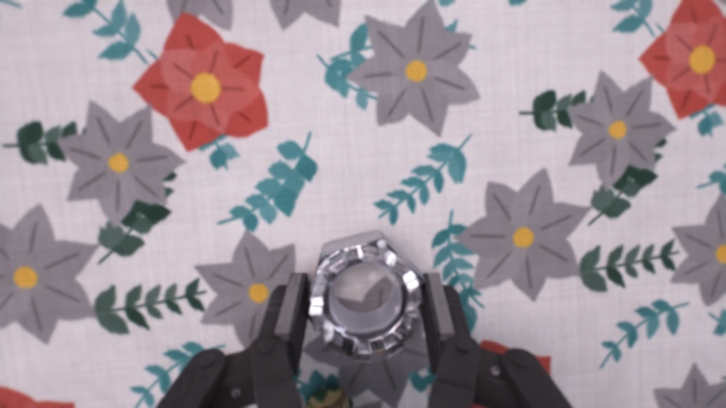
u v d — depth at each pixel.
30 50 0.171
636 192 0.194
